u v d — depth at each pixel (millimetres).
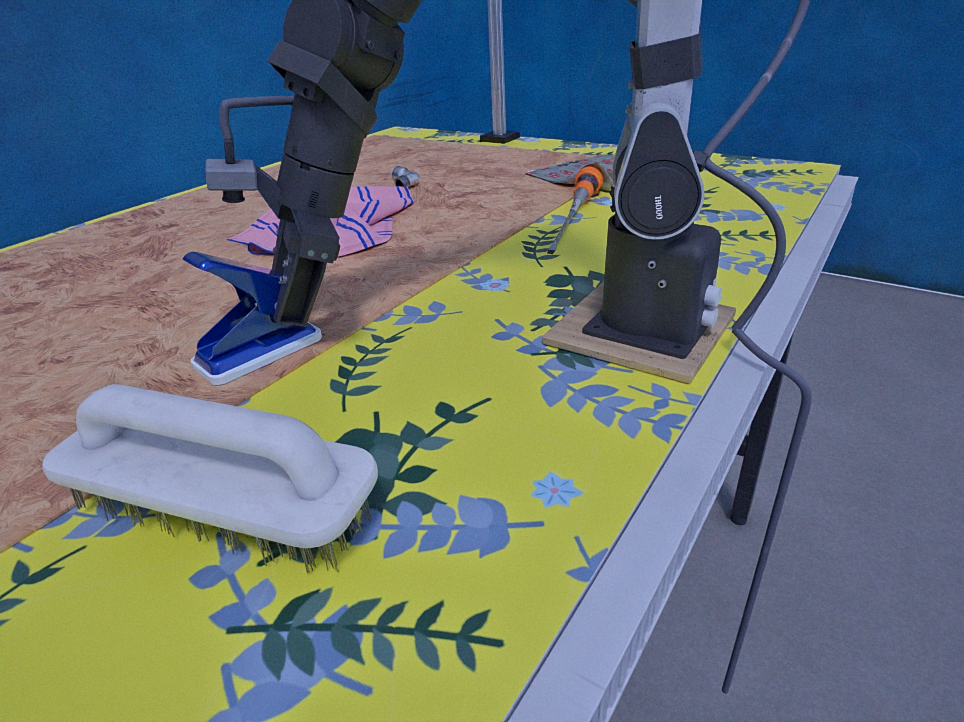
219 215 892
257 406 473
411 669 283
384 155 1156
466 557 337
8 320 626
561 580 320
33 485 402
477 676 278
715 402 450
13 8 1009
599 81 2560
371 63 447
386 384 489
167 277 699
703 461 396
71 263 758
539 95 2458
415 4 428
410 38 1790
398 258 708
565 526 352
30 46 1044
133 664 291
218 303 631
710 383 469
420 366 510
